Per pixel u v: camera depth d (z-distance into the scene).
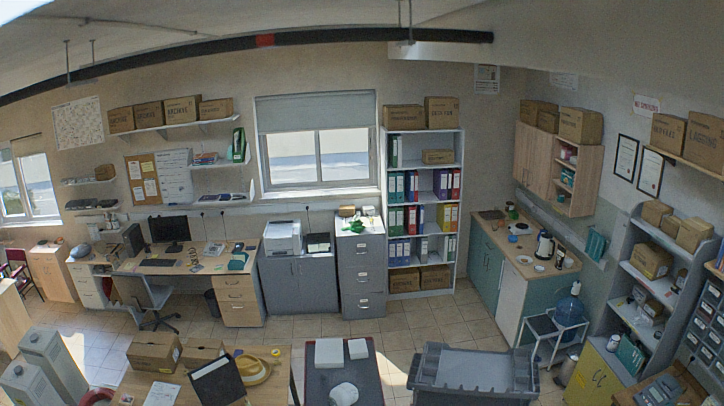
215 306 3.799
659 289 1.772
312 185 4.158
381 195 4.087
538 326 2.941
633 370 1.901
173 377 2.016
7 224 3.615
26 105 3.101
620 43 0.611
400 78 3.692
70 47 1.162
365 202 4.074
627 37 0.585
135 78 3.303
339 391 1.899
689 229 1.534
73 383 2.160
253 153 3.778
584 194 2.755
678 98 1.759
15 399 1.536
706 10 0.365
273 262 3.693
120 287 3.079
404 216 4.137
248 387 2.023
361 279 3.739
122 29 1.142
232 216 3.988
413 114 3.529
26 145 3.335
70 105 3.243
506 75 3.794
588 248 2.817
